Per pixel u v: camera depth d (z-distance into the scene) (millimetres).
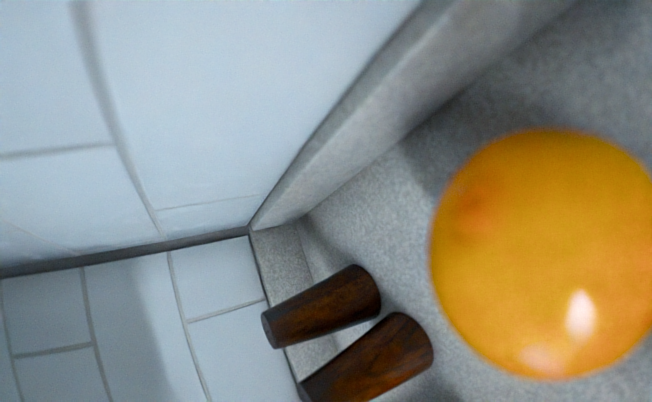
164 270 245
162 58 66
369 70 111
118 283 212
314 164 167
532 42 103
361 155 182
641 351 69
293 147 159
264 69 90
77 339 166
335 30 84
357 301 205
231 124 114
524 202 52
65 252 174
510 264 50
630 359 72
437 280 70
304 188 210
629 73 73
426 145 164
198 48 69
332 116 138
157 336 213
